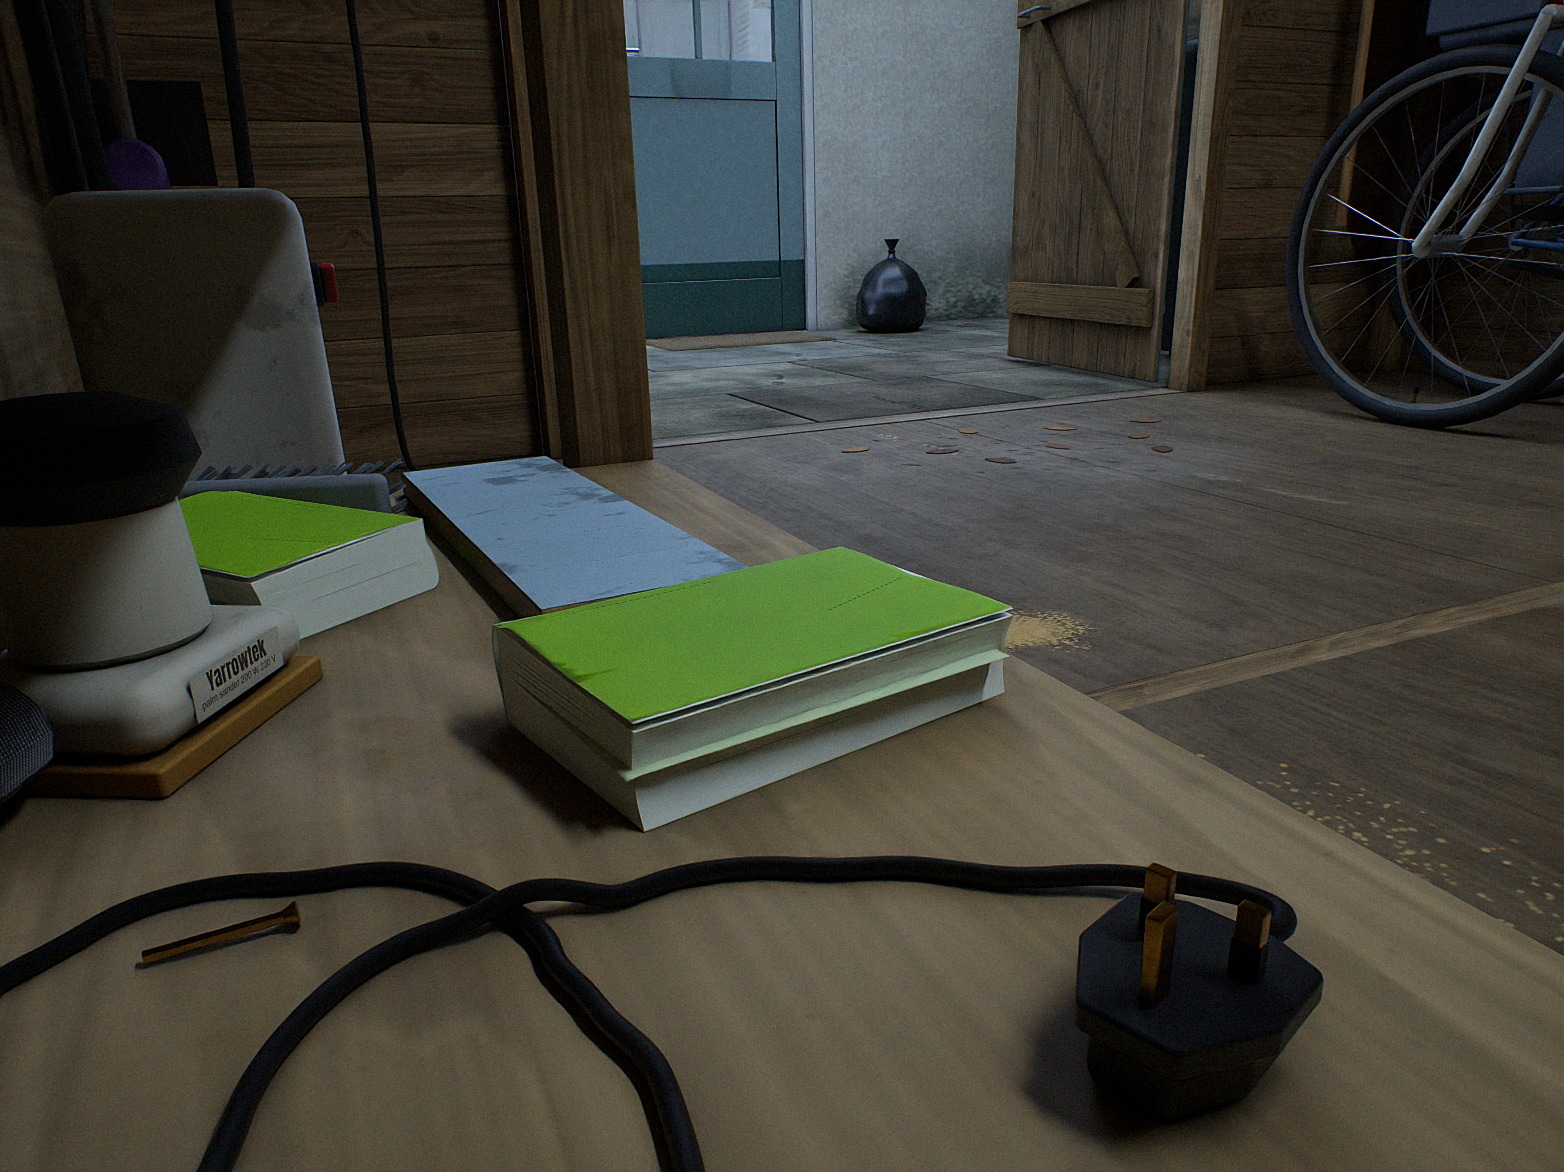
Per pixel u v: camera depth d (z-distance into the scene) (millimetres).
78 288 977
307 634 546
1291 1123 233
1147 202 2591
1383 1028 260
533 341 1973
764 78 4261
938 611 437
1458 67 1877
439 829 361
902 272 4334
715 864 325
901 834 350
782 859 327
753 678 376
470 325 1927
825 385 2881
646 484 873
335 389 1865
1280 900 287
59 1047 266
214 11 1644
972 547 1352
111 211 971
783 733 388
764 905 315
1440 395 2430
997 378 2923
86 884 335
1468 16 2134
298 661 481
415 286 1871
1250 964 240
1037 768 391
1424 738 817
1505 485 1589
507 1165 228
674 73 4114
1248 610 1101
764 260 4486
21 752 358
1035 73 2990
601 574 574
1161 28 2468
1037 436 2079
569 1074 253
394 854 347
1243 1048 225
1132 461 1829
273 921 306
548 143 870
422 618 570
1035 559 1294
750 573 487
